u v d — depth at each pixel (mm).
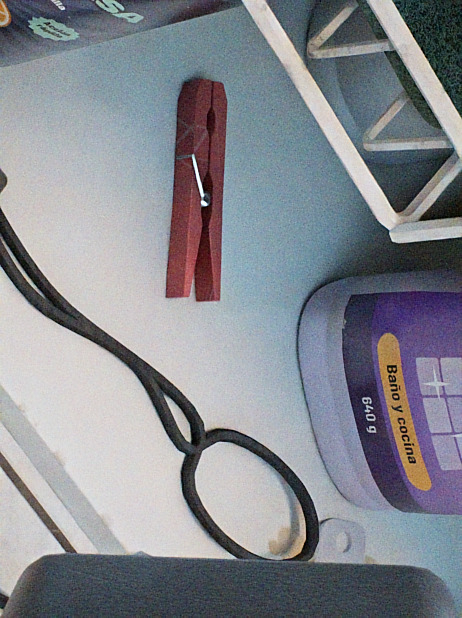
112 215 591
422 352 591
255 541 624
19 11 507
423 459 602
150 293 600
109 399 588
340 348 620
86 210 585
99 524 589
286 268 638
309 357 632
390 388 604
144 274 599
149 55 603
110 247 590
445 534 682
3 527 582
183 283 596
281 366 635
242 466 622
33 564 134
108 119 592
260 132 633
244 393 623
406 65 368
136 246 597
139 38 601
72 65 584
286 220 639
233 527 618
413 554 672
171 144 608
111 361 589
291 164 641
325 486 645
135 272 596
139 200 598
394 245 672
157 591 127
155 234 602
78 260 582
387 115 408
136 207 598
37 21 508
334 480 643
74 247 581
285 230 638
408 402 599
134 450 593
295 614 123
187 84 609
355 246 659
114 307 590
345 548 650
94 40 517
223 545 606
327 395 629
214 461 614
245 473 622
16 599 126
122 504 589
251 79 631
